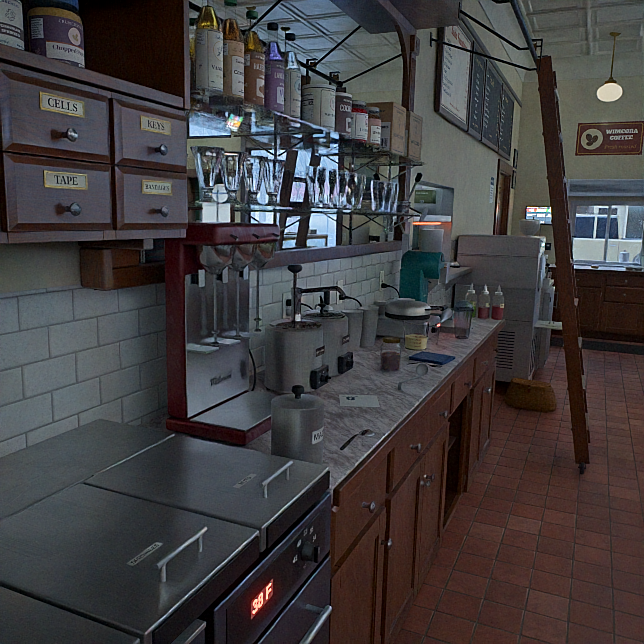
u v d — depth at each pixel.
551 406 4.851
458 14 3.458
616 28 6.713
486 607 2.398
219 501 1.128
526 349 5.174
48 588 0.857
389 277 3.699
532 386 4.855
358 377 2.260
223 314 1.729
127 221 1.171
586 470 3.743
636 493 3.440
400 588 2.062
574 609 2.398
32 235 1.001
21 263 1.316
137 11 1.318
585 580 2.593
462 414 3.011
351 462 1.478
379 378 2.253
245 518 1.067
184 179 1.320
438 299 4.939
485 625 2.293
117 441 1.408
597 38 7.069
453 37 4.427
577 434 3.649
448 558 2.735
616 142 7.983
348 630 1.592
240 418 1.637
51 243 1.384
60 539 0.985
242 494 1.158
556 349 7.255
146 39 1.319
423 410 1.963
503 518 3.114
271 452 1.443
